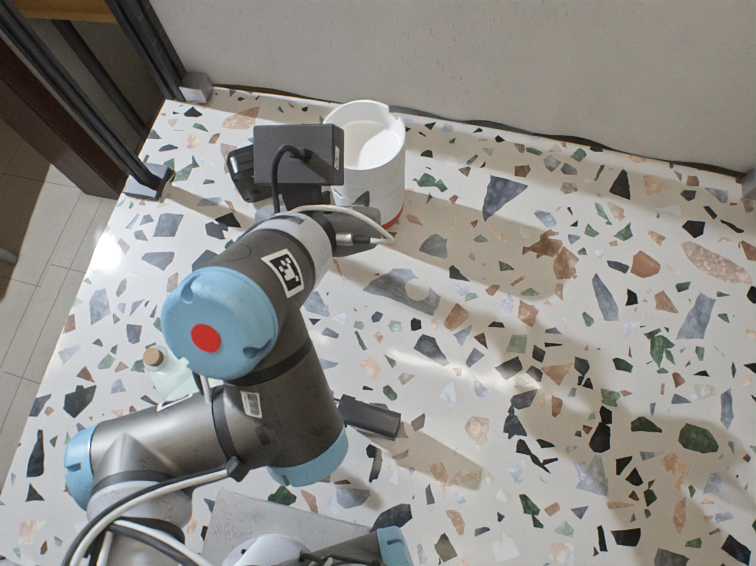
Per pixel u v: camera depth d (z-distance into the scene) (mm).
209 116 773
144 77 1603
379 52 661
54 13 988
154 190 715
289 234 323
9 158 1761
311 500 577
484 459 587
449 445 594
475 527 562
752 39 495
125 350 646
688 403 601
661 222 688
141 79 1591
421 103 747
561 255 674
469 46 613
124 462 277
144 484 268
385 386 621
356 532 551
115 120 1517
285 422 292
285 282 284
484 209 701
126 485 264
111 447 288
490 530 560
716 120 625
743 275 657
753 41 497
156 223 710
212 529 555
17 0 1001
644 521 556
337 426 322
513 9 554
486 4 549
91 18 986
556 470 580
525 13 556
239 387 283
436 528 563
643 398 605
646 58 568
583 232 685
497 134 745
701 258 667
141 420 300
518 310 649
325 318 653
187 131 765
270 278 273
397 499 575
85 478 284
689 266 664
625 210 695
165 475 280
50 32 1176
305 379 294
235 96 786
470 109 730
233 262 266
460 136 745
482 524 563
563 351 629
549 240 682
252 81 779
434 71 677
